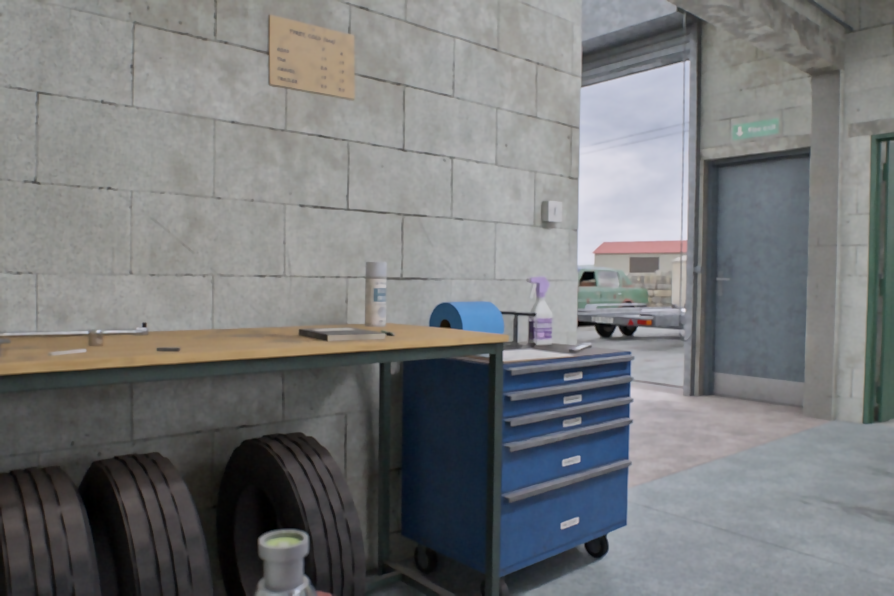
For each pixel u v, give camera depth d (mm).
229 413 1993
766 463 3778
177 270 1883
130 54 1784
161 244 1853
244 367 1380
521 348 2449
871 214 4822
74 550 1238
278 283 2083
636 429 4639
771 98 5498
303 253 2134
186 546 1353
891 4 4687
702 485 3359
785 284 5595
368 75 2270
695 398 5911
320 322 2182
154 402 1853
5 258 1614
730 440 4332
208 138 1928
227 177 1968
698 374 6024
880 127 4757
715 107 5876
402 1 2351
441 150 2484
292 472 1595
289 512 1550
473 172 2588
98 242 1749
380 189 2315
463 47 2535
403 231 2384
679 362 8588
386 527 2273
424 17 2413
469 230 2583
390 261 2351
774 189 5657
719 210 6037
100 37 1734
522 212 2766
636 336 12652
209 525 1962
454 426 2116
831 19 4770
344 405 2248
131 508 1346
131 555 1293
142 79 1805
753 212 5798
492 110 2643
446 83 2489
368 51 2267
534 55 2786
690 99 5974
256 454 1686
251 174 2015
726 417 5080
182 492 1429
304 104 2120
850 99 4910
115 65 1761
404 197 2382
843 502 3096
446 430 2144
